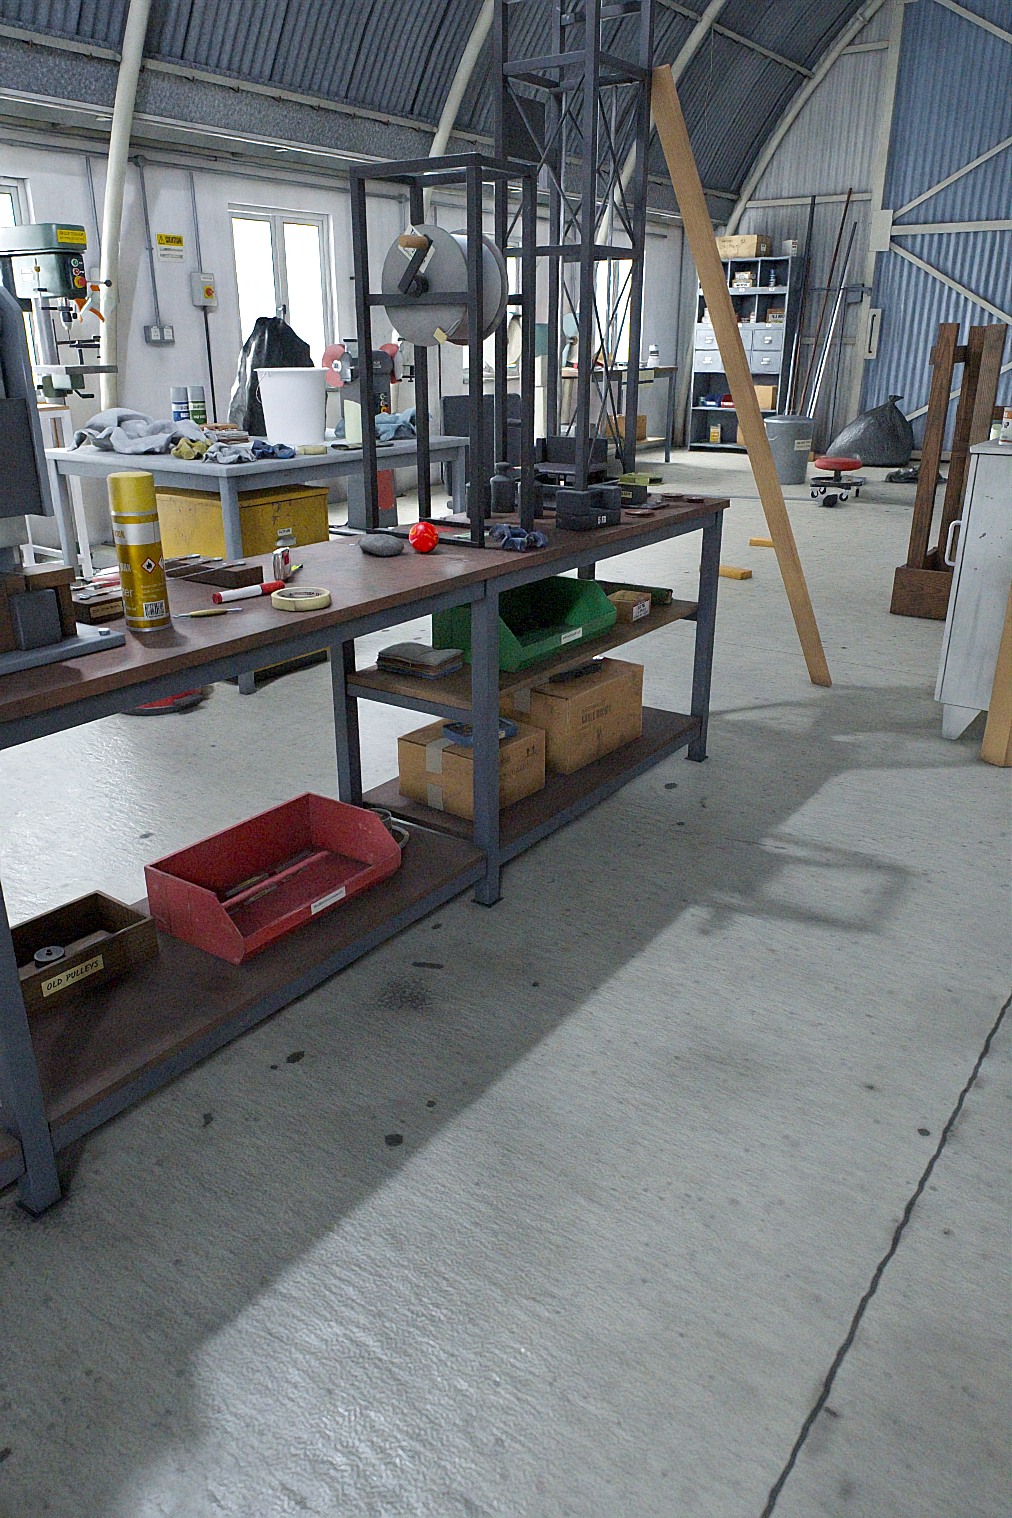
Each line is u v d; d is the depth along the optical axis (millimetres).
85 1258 1457
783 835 2679
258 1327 1356
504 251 2643
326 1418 1242
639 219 2673
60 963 1755
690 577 5503
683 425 11812
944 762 3133
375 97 6633
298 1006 2002
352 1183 1585
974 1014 1976
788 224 10614
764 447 3188
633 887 2429
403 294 2166
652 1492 1162
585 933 2244
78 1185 1582
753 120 10063
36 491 1431
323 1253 1464
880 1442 1214
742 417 3163
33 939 1890
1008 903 2359
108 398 6015
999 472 3006
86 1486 1169
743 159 10544
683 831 2702
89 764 3126
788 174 10463
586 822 2752
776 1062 1846
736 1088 1783
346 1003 2010
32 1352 1323
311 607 1742
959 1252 1465
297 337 4473
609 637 2678
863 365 10425
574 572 5621
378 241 7728
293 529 3800
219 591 1872
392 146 6937
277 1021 1958
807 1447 1209
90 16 5053
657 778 3023
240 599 1816
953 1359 1312
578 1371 1298
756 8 8730
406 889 2139
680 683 3841
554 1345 1331
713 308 2952
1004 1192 1567
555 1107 1740
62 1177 1597
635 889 2421
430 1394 1270
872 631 4505
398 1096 1765
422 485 2507
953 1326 1356
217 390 6862
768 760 3149
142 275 6260
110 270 5700
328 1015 1975
